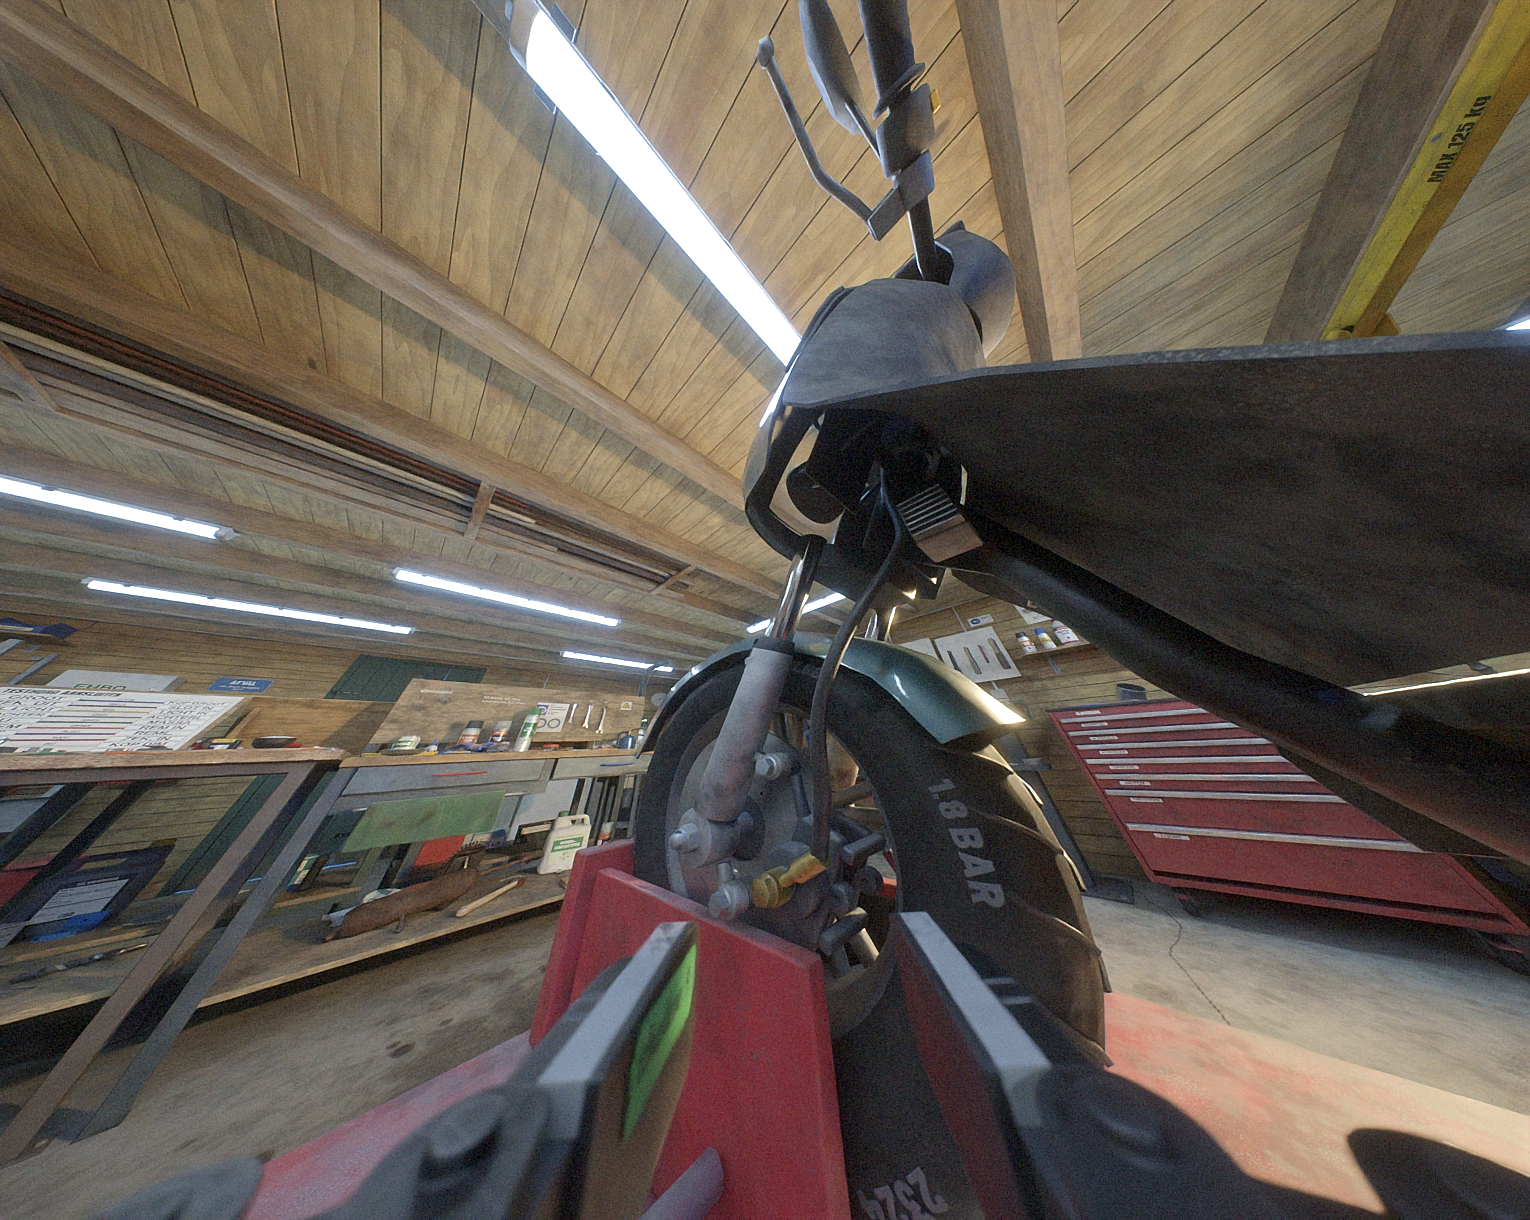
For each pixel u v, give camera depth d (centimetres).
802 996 16.9
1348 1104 20.4
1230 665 15.3
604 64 59.7
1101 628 19.2
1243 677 14.9
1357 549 10.0
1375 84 64.0
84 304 76.5
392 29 56.0
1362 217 75.1
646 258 83.1
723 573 204.3
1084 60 61.5
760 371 109.0
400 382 107.0
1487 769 10.8
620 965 5.4
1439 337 5.1
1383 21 59.4
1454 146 62.9
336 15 54.7
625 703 214.3
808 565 29.5
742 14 56.2
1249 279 92.7
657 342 100.0
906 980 5.4
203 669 232.8
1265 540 12.3
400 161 68.2
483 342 87.1
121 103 54.2
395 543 182.6
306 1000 95.4
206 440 110.4
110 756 77.4
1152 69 62.7
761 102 63.9
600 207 75.1
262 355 94.8
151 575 188.4
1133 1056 24.2
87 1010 95.9
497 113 63.7
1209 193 77.5
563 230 78.1
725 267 71.8
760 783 27.5
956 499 52.6
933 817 17.9
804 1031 16.2
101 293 78.9
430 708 150.0
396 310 90.2
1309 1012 74.4
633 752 160.9
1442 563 8.7
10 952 87.6
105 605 204.7
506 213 75.3
